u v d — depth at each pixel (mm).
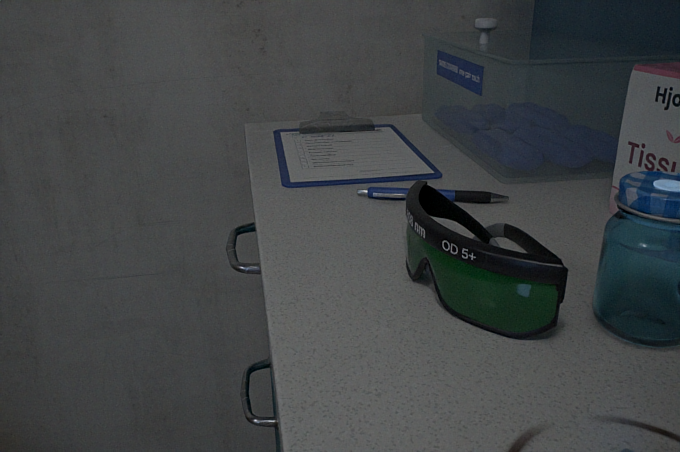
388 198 547
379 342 333
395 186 582
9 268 957
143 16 852
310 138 747
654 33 684
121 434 1116
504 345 329
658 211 294
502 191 563
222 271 1026
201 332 1064
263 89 921
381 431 268
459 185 581
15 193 914
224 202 979
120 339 1041
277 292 388
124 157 923
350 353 324
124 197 947
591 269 411
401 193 541
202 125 926
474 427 269
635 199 302
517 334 331
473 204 532
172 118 914
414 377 304
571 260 425
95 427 1100
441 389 294
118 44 861
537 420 273
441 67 737
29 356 1022
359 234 474
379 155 671
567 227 480
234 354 1093
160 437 1134
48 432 1086
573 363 312
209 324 1061
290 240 465
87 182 928
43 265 965
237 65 901
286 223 498
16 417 1063
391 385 298
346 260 431
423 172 607
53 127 888
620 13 740
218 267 1022
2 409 1052
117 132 907
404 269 416
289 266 423
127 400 1090
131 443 1128
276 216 513
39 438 1088
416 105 975
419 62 949
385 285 395
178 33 869
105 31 851
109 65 869
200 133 930
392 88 957
